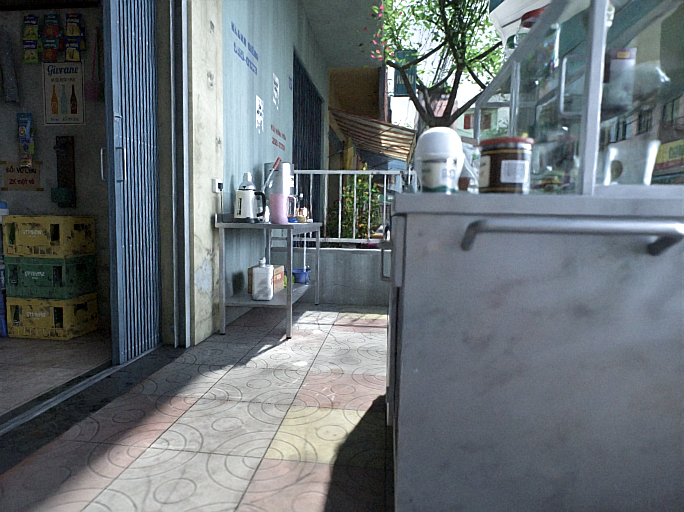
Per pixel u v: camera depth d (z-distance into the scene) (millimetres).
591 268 813
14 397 1812
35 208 2902
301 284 3596
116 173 2110
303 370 2198
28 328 2652
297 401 1828
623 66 1063
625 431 831
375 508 1164
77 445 1449
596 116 789
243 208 2729
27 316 2646
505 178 874
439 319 857
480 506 879
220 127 2853
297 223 3039
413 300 860
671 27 972
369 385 2018
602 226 723
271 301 2855
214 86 2737
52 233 2881
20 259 2618
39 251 2593
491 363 852
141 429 1565
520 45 1220
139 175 2304
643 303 807
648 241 796
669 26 979
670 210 776
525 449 858
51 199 2784
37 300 2627
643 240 797
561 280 821
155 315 2507
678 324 802
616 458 837
